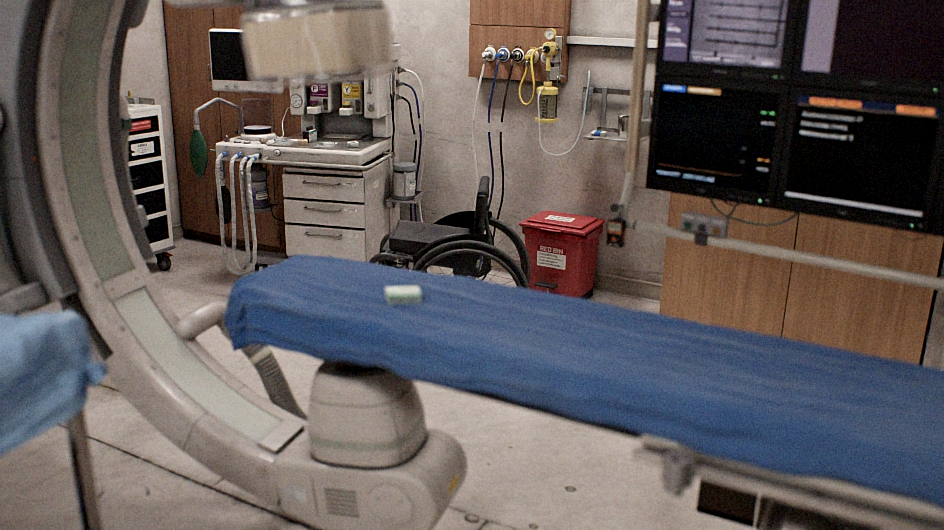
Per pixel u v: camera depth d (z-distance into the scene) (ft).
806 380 5.606
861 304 12.035
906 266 11.599
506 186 16.281
